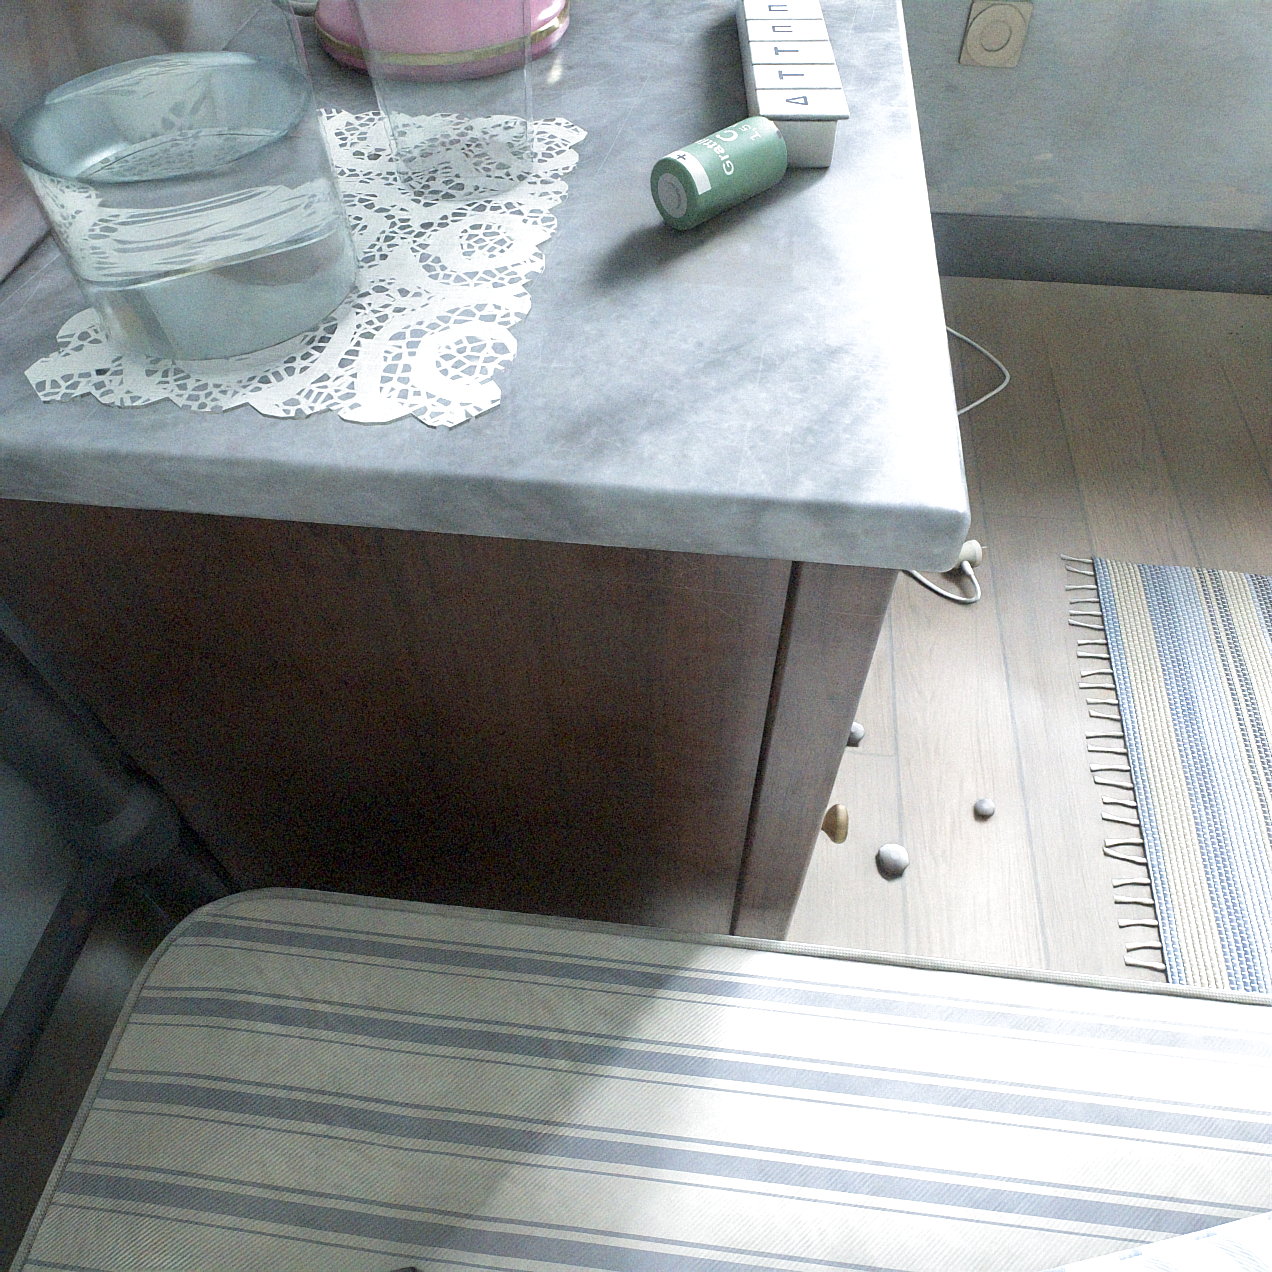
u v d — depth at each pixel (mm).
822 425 295
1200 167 1472
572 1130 326
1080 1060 338
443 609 350
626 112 428
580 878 528
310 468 287
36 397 308
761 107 381
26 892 430
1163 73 1377
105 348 322
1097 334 1550
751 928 545
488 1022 347
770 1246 303
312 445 292
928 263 350
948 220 1578
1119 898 965
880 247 357
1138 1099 328
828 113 378
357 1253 310
